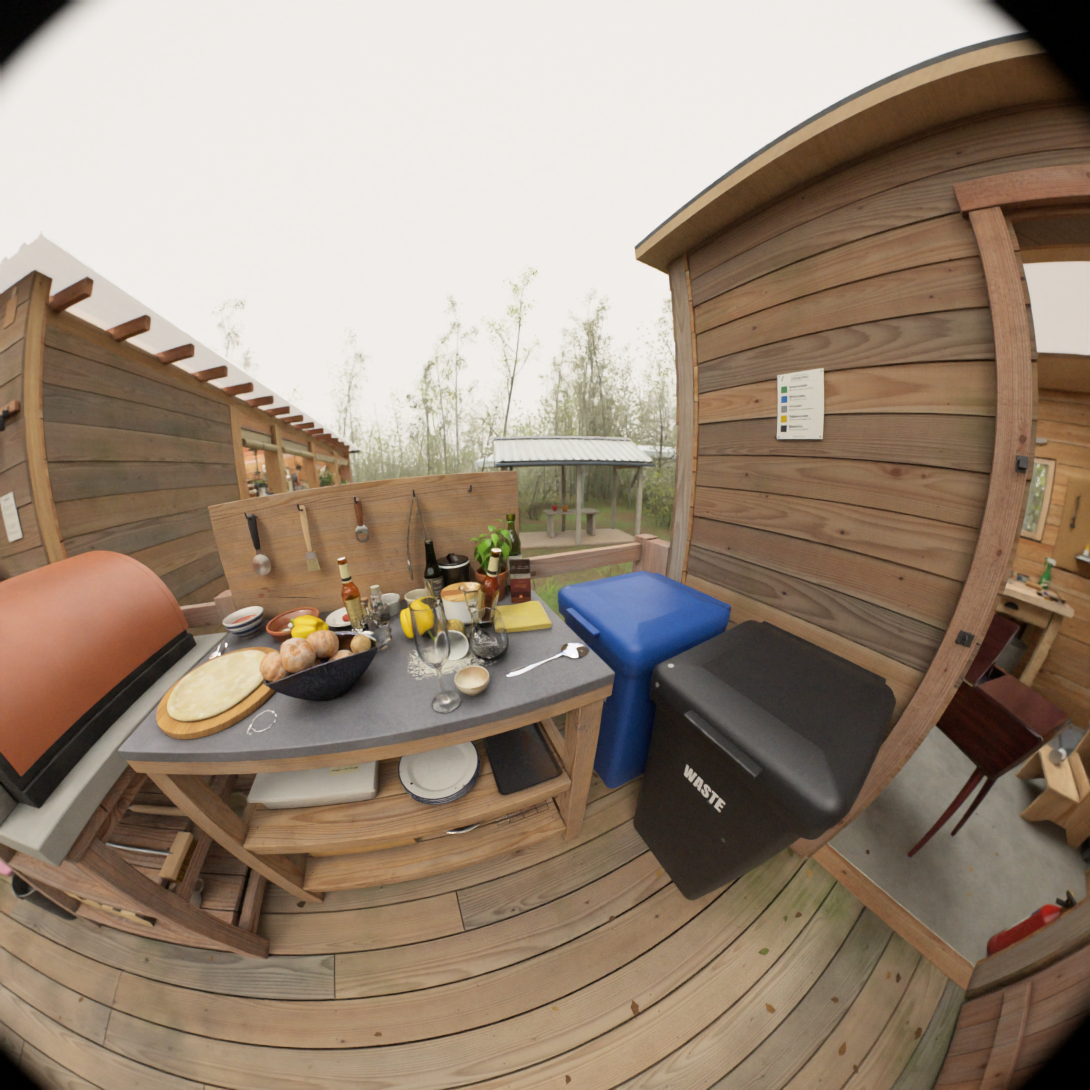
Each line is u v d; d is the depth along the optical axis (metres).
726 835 0.408
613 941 0.457
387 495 0.820
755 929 0.375
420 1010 0.254
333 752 0.374
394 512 0.842
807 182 0.269
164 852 0.233
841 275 0.347
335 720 0.417
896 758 0.353
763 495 0.777
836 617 0.581
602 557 1.334
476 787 0.646
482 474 0.913
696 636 0.759
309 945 0.345
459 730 0.456
